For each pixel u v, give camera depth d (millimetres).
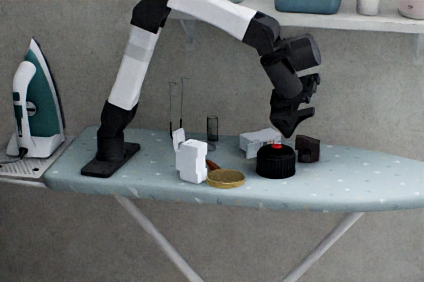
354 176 2792
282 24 2739
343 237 3101
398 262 3094
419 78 2914
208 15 2665
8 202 3269
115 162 2839
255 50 2975
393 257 3092
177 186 2737
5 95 3159
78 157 2895
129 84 2768
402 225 3056
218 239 3177
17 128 2892
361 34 2906
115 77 3077
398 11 2747
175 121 3085
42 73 2932
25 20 3073
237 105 3035
